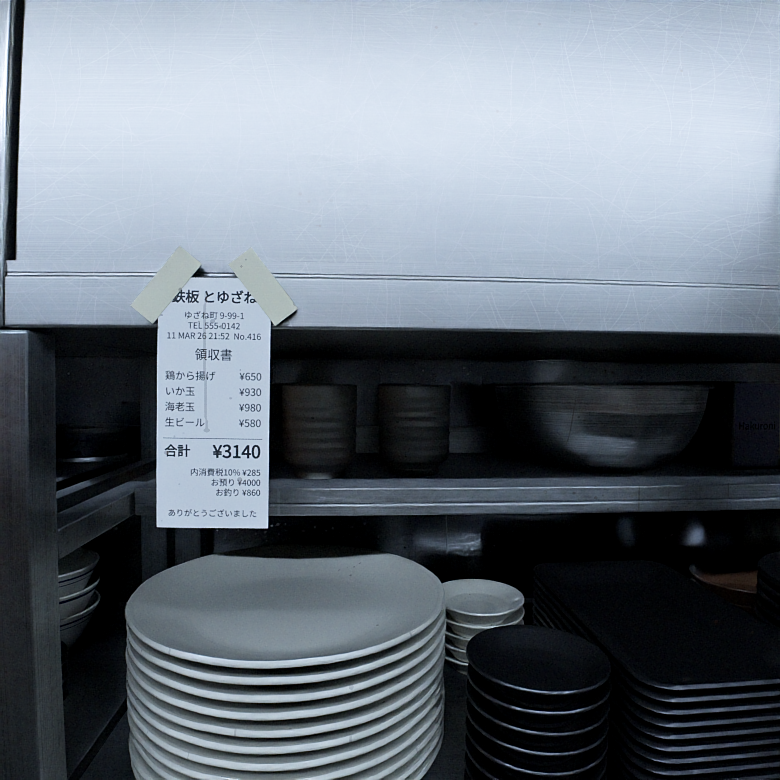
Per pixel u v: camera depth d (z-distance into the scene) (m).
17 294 0.286
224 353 0.290
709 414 0.569
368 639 0.375
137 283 0.290
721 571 0.651
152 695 0.355
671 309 0.306
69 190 0.293
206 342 0.289
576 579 0.550
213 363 0.290
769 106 0.313
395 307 0.298
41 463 0.301
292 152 0.299
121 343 0.414
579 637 0.396
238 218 0.298
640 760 0.343
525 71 0.305
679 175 0.311
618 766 0.363
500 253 0.306
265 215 0.299
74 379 0.645
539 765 0.344
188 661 0.353
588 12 0.306
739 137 0.313
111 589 0.652
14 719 0.290
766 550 0.698
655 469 0.535
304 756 0.333
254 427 0.292
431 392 0.483
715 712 0.332
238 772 0.332
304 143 0.299
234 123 0.297
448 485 0.450
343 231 0.301
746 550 0.697
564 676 0.367
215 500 0.291
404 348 0.461
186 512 0.290
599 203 0.309
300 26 0.298
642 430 0.463
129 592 0.653
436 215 0.304
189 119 0.295
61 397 0.644
